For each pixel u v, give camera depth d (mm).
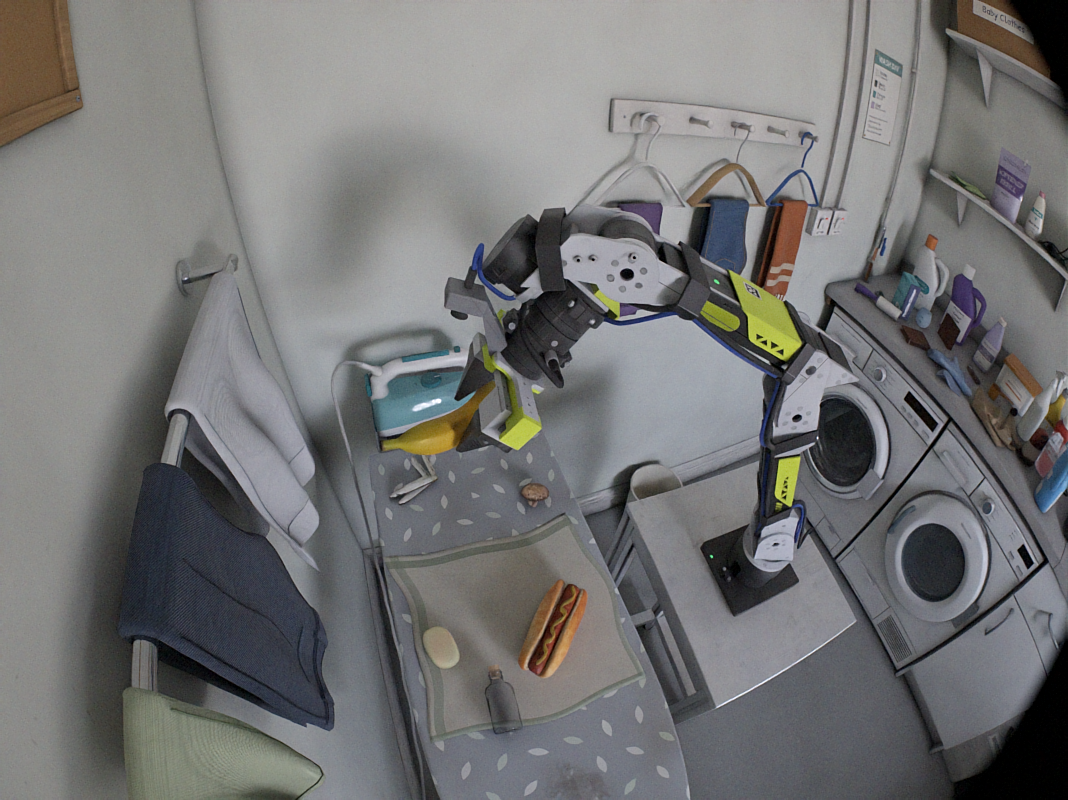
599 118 812
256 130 672
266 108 653
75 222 263
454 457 883
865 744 811
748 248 1119
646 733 481
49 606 165
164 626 188
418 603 663
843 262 1271
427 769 1053
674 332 1246
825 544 1466
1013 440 666
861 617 1206
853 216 1145
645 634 1357
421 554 730
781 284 1154
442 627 617
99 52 262
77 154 257
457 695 550
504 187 865
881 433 1142
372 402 921
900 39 727
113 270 326
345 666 823
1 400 169
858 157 996
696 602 620
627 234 357
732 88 810
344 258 874
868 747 795
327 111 689
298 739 450
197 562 250
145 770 121
